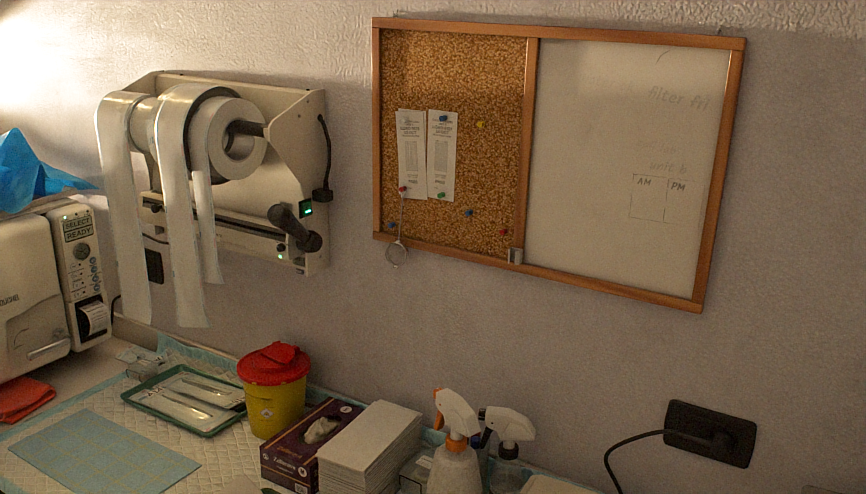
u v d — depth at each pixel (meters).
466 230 1.286
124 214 1.492
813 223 1.001
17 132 1.671
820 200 0.987
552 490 1.222
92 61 1.705
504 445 1.305
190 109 1.320
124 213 1.491
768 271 1.051
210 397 1.639
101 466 1.430
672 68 1.031
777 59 0.965
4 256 1.545
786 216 1.017
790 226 1.018
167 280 1.794
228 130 1.339
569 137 1.140
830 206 0.983
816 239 1.004
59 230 1.668
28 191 1.623
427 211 1.318
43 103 1.858
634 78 1.063
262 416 1.504
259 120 1.380
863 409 1.033
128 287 1.559
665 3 1.019
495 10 1.152
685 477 1.214
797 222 1.011
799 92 0.963
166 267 1.781
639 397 1.216
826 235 0.996
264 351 1.540
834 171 0.968
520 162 1.186
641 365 1.197
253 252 1.536
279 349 1.537
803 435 1.090
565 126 1.138
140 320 1.562
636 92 1.067
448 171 1.269
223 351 1.760
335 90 1.360
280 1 1.367
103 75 1.698
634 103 1.073
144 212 1.586
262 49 1.424
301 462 1.350
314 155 1.384
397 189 1.339
